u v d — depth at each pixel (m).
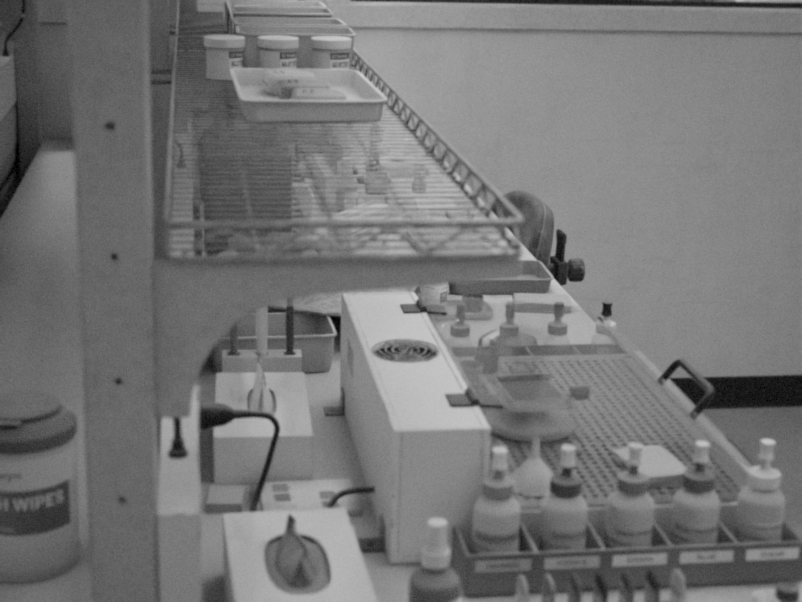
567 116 4.019
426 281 1.138
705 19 3.985
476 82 3.953
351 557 1.333
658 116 4.058
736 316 4.272
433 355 1.687
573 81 3.993
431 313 1.817
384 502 1.495
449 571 1.274
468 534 1.465
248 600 1.248
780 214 4.199
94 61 1.042
